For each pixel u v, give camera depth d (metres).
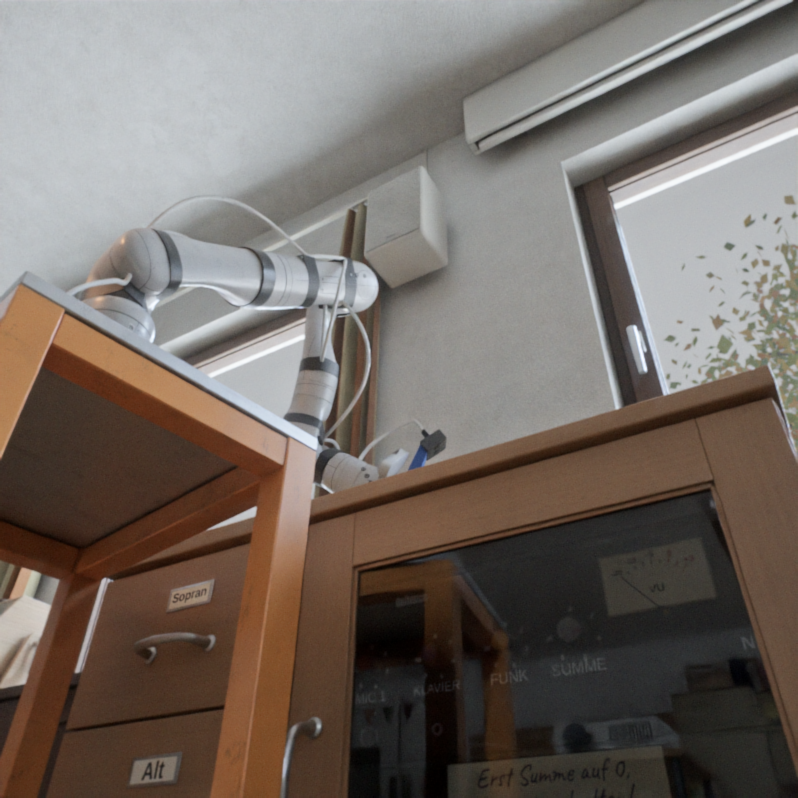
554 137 2.096
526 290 1.798
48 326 0.547
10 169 2.528
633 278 1.762
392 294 2.086
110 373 0.576
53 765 1.192
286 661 0.589
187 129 2.391
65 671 0.842
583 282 1.709
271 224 1.118
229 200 1.081
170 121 2.368
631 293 1.715
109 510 0.839
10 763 0.765
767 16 1.896
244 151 2.455
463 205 2.147
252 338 2.509
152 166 2.509
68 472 0.770
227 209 2.653
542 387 1.596
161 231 0.934
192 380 0.639
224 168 2.511
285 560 0.634
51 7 2.080
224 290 1.004
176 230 2.737
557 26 2.102
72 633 0.866
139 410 0.614
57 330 0.555
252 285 1.037
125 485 0.791
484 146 2.116
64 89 2.283
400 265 1.937
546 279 1.782
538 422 1.548
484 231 2.022
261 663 0.569
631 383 1.597
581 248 1.800
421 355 1.870
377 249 1.900
